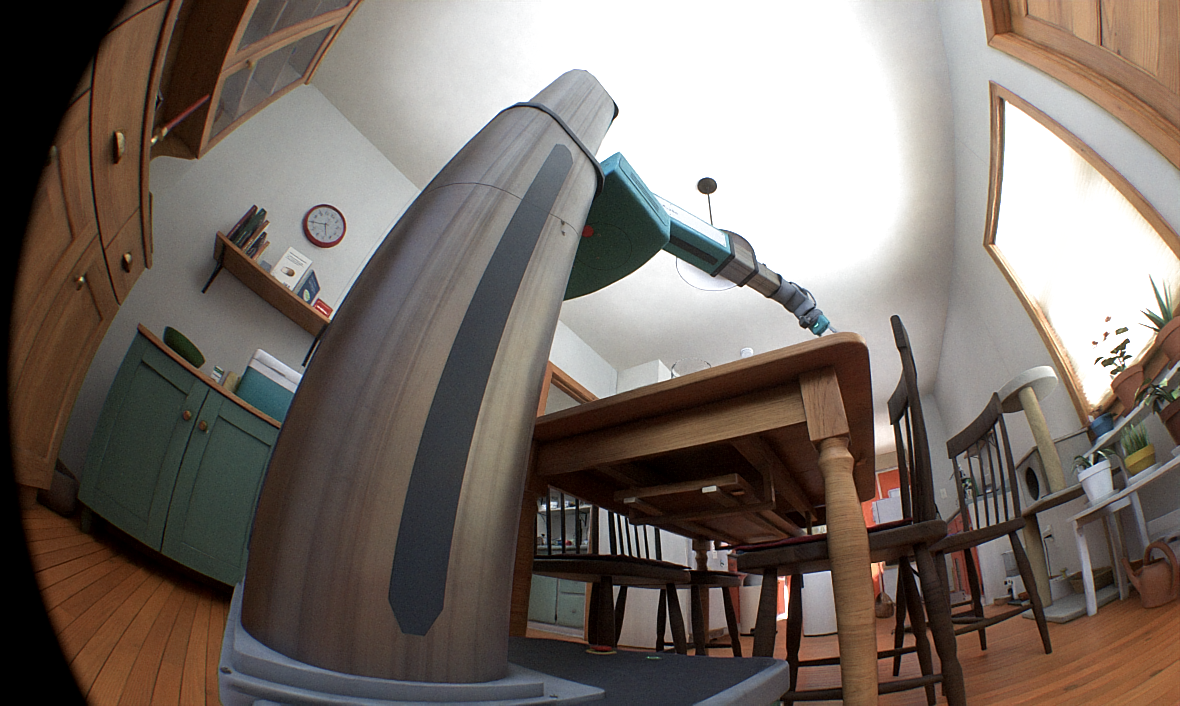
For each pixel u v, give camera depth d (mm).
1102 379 1036
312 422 154
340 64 1100
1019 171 1231
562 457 850
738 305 3110
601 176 520
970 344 2666
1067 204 962
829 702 826
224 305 836
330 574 126
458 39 1239
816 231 2450
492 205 305
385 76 1285
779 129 1836
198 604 356
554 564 828
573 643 567
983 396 2603
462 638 178
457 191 283
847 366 641
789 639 815
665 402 743
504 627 218
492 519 233
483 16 1164
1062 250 1123
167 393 449
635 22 1319
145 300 424
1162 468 407
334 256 1424
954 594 1761
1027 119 966
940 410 4128
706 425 717
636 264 794
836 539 501
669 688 283
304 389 166
